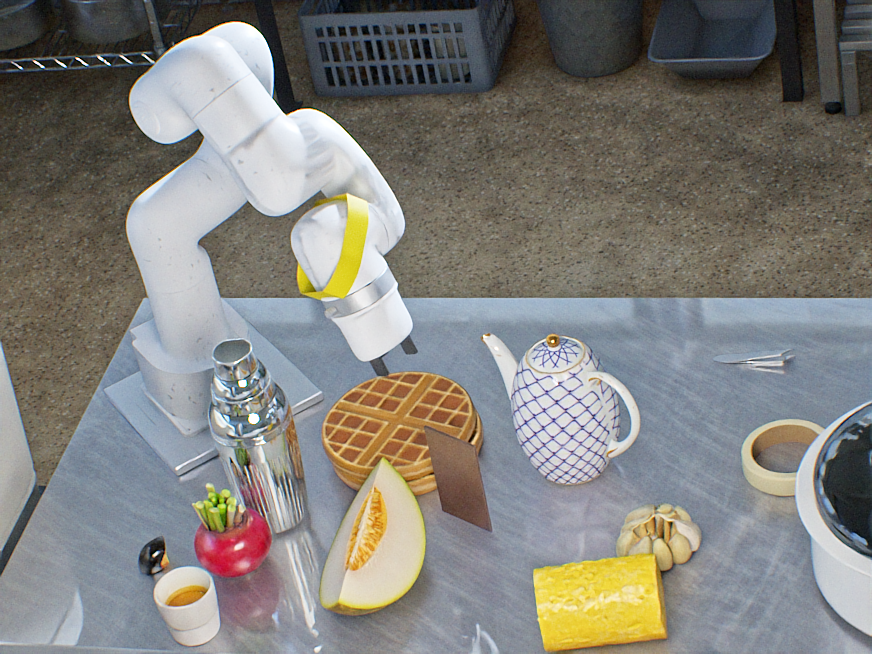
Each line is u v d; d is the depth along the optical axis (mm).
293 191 2379
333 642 2424
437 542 2518
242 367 2449
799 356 2660
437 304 2859
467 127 4864
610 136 4744
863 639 2297
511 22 5122
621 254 4417
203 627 2439
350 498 2601
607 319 2777
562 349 2484
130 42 5411
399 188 4727
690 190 4544
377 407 2657
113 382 2848
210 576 2444
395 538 2461
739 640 2326
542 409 2480
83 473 2718
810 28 4942
